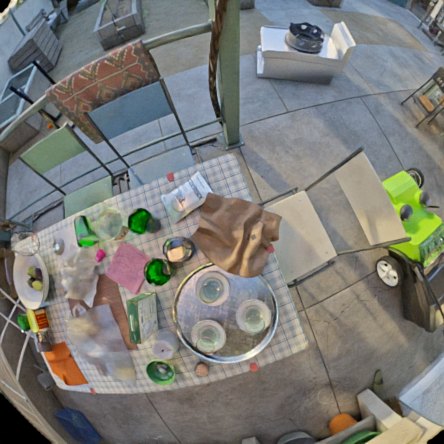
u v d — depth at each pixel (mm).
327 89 1711
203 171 703
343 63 1439
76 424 781
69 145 763
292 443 941
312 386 1111
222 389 1116
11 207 1420
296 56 1454
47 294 550
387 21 2277
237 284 610
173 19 2043
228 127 1308
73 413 889
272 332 558
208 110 1632
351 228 1398
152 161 1033
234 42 702
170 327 576
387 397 1017
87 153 1546
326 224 1406
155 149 1544
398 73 1852
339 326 1228
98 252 602
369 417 756
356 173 697
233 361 534
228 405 1078
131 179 1008
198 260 631
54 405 800
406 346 1147
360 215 740
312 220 959
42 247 627
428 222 1032
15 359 749
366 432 653
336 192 1464
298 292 1297
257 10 2086
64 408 896
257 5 2129
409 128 1639
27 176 1503
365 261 1338
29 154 675
